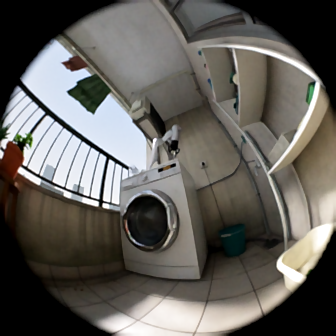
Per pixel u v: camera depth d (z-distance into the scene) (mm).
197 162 1385
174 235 514
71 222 385
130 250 589
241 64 204
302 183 219
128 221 674
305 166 190
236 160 1151
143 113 1208
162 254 502
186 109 1925
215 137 1423
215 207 1046
